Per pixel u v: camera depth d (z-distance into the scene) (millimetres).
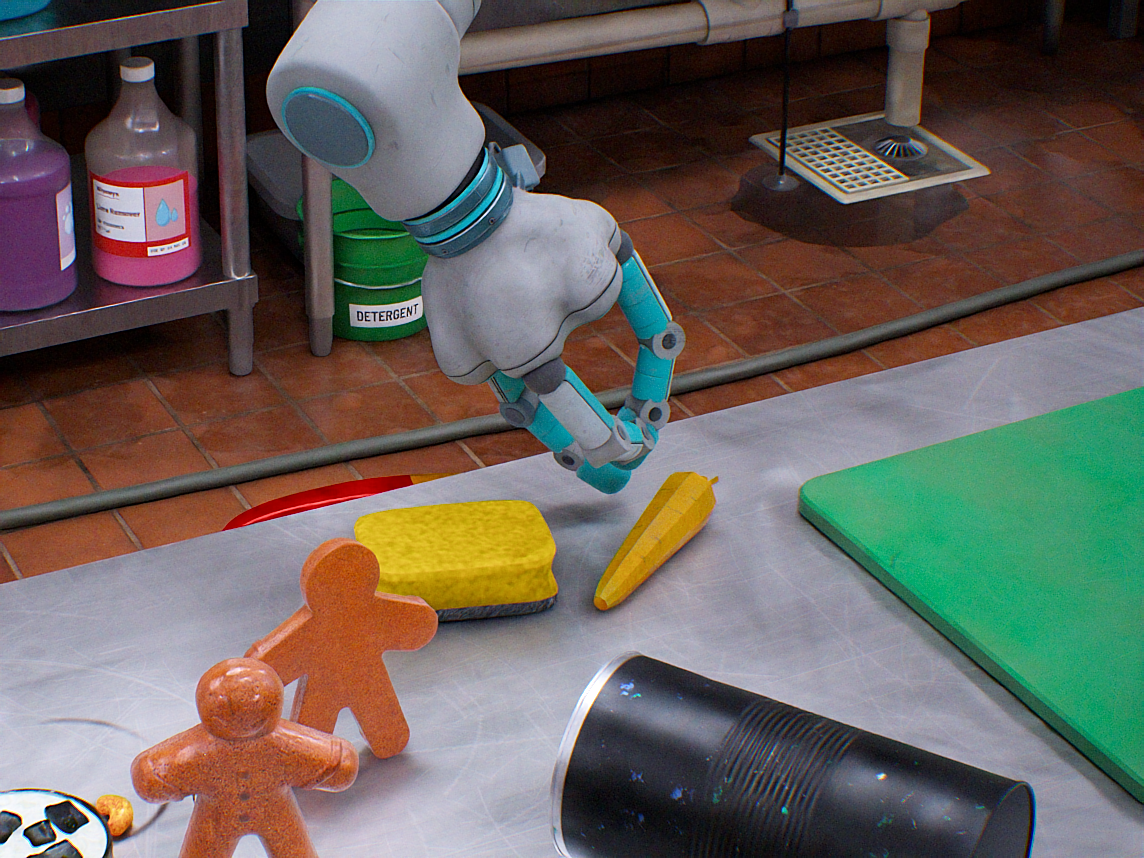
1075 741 1327
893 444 1611
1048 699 1346
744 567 1491
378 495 1569
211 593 1477
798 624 1438
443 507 1484
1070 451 1573
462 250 1402
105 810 1292
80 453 3526
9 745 1351
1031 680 1361
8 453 3530
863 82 4660
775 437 1622
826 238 4084
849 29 4762
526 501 1491
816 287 3932
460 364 1427
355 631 1294
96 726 1365
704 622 1442
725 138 4440
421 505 1558
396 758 1337
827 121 4488
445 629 1441
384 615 1299
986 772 1152
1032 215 4152
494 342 1400
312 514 1551
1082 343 1726
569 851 1225
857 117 4503
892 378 1687
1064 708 1338
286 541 1524
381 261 3726
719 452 1607
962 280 3947
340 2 1354
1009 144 4407
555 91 4557
